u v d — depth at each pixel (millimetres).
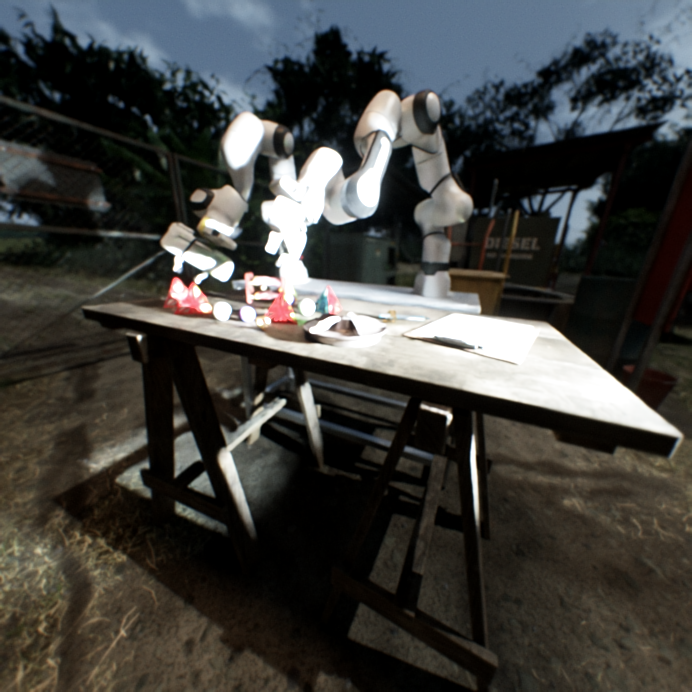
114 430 1428
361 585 571
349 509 1048
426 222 1049
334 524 987
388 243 4928
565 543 958
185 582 796
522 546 942
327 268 4384
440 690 620
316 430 1229
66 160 1864
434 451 376
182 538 916
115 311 675
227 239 800
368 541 934
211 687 609
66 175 1877
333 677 631
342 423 1576
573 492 1174
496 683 634
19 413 1530
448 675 642
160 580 798
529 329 669
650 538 990
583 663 672
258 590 786
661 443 287
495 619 747
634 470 1318
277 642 683
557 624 742
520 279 2995
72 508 1001
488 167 4384
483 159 4368
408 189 5060
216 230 793
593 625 744
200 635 689
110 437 1375
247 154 895
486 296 1924
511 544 947
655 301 1656
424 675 641
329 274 4449
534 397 343
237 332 552
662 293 1605
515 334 617
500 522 1024
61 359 1998
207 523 969
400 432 442
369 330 539
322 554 887
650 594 820
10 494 1044
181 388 662
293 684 616
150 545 890
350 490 1132
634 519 1062
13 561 828
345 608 755
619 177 3716
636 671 663
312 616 735
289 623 719
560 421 321
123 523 956
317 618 732
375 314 780
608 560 910
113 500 1039
